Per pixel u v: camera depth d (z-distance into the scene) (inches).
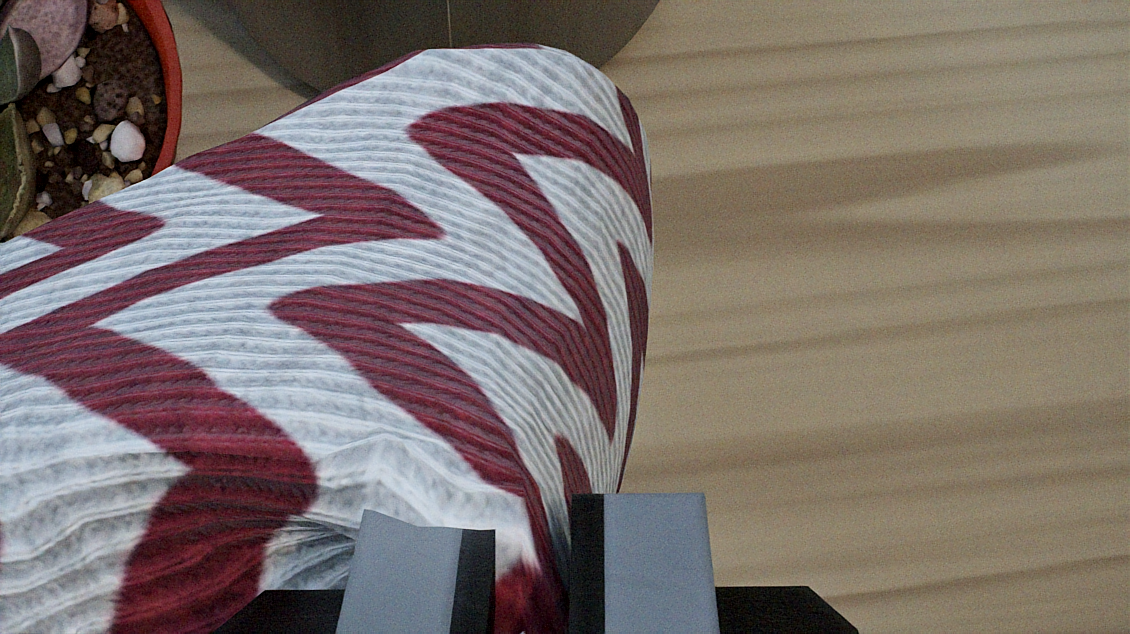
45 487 4.97
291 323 5.29
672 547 4.52
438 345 5.26
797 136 13.00
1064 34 13.19
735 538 12.42
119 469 4.91
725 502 12.46
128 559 5.02
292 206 6.24
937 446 12.57
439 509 4.63
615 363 6.29
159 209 6.45
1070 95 13.10
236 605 5.10
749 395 12.62
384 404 4.88
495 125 6.87
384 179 6.42
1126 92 13.11
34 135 11.13
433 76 7.08
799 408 12.60
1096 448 12.58
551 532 4.80
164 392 5.01
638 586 4.36
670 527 4.61
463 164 6.59
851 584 12.37
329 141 6.72
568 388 5.65
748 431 12.57
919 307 12.76
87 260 6.14
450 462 4.72
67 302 5.82
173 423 4.90
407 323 5.36
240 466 4.82
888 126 13.02
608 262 6.64
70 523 4.98
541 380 5.43
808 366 12.66
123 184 10.90
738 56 13.11
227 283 5.65
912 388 12.65
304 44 12.05
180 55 13.04
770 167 12.95
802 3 13.20
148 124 11.16
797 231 12.86
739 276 12.78
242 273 5.72
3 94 10.68
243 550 5.08
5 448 5.06
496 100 7.01
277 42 12.33
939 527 12.45
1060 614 12.35
